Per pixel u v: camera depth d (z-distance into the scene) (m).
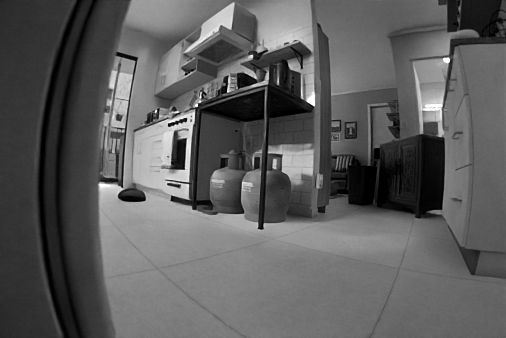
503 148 0.448
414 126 2.399
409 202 1.781
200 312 0.445
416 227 1.302
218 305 0.483
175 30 2.949
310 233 1.219
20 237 0.146
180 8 2.424
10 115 0.135
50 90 0.181
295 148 1.803
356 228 1.339
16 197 0.145
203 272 0.664
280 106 1.687
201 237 1.048
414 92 2.397
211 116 1.933
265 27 2.071
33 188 0.159
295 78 1.725
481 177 0.510
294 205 1.793
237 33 2.015
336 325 0.400
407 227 1.318
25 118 0.148
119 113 4.264
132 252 0.749
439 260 0.688
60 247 0.188
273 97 1.489
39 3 0.130
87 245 0.202
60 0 0.147
